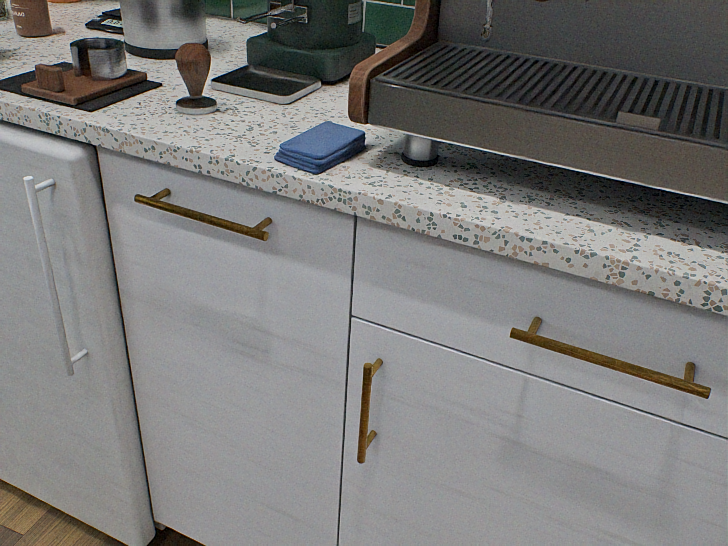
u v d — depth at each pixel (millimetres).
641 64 845
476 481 935
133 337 1127
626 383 766
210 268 974
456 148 911
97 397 1182
